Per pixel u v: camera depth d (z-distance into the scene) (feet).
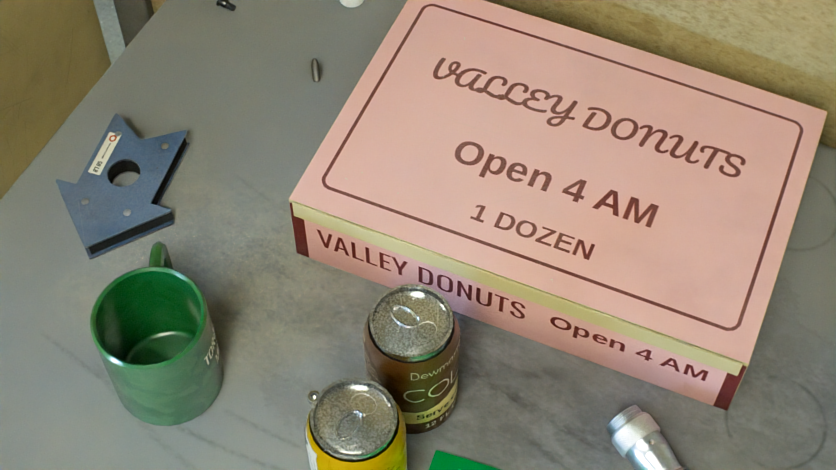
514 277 3.091
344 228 3.205
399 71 3.442
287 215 3.490
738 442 3.122
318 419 2.728
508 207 3.202
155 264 3.072
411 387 2.883
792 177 3.253
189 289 3.037
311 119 3.669
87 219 3.405
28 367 3.235
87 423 3.151
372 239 3.192
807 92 3.561
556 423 3.154
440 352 2.833
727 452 3.108
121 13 4.876
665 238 3.152
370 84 3.418
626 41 3.760
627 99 3.390
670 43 3.678
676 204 3.207
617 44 3.496
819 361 3.243
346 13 3.893
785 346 3.267
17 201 3.518
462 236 3.155
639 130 3.334
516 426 3.150
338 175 3.256
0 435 3.130
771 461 3.093
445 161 3.279
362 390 2.766
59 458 3.099
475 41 3.501
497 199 3.215
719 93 3.403
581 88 3.410
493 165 3.272
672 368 3.113
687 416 3.162
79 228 3.389
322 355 3.257
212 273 3.390
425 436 3.136
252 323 3.307
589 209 3.199
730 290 3.070
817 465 3.086
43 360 3.247
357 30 3.855
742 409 3.171
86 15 4.788
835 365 3.236
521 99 3.390
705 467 3.087
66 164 3.586
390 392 2.927
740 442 3.122
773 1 3.365
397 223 3.176
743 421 3.153
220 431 3.142
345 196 3.220
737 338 2.999
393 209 3.199
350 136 3.323
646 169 3.266
